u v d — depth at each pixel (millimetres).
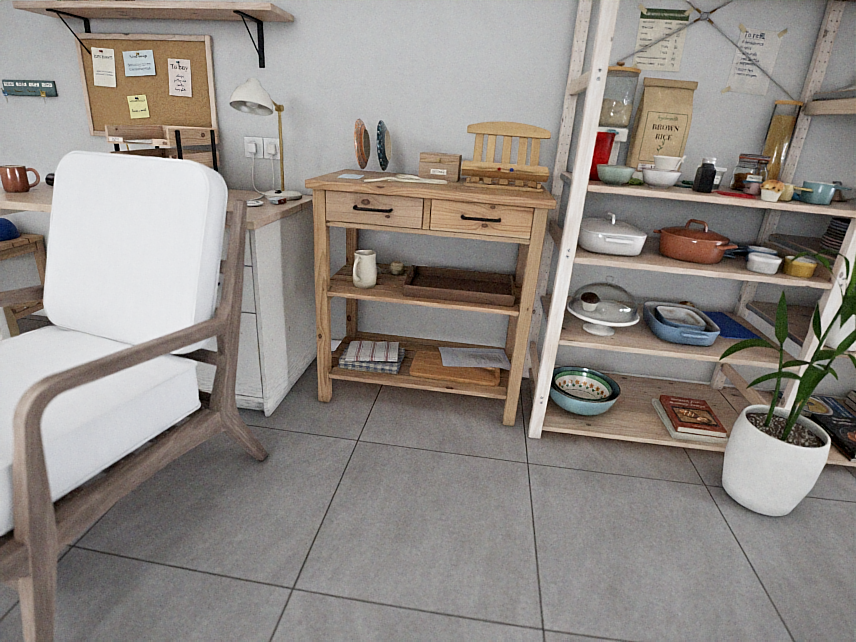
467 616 1090
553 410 1841
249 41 1841
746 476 1431
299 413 1805
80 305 1272
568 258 1494
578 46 1668
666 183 1441
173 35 1851
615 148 1723
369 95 1863
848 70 1621
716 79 1689
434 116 1863
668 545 1319
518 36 1722
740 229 1872
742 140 1753
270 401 1765
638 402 1937
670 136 1660
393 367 1865
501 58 1756
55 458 893
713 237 1500
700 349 1604
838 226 1496
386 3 1734
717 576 1228
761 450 1382
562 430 1734
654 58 1689
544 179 1623
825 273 1474
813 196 1416
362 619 1066
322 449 1618
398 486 1477
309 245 1993
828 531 1394
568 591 1167
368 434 1713
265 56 1855
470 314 2157
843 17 1564
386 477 1511
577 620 1095
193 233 1181
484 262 2059
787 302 1955
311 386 1992
